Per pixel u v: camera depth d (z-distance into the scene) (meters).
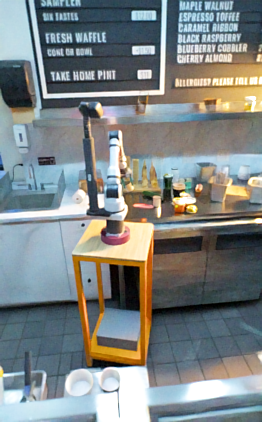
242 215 1.886
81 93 2.145
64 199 2.142
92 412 0.804
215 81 2.207
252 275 2.076
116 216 1.416
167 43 2.060
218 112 2.025
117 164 1.413
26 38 1.961
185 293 2.088
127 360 1.726
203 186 2.318
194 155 2.449
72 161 2.368
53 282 2.173
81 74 2.090
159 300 2.093
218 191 1.979
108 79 2.123
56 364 1.856
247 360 1.846
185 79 2.178
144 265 1.361
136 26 1.993
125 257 1.372
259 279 2.101
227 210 1.892
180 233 1.843
